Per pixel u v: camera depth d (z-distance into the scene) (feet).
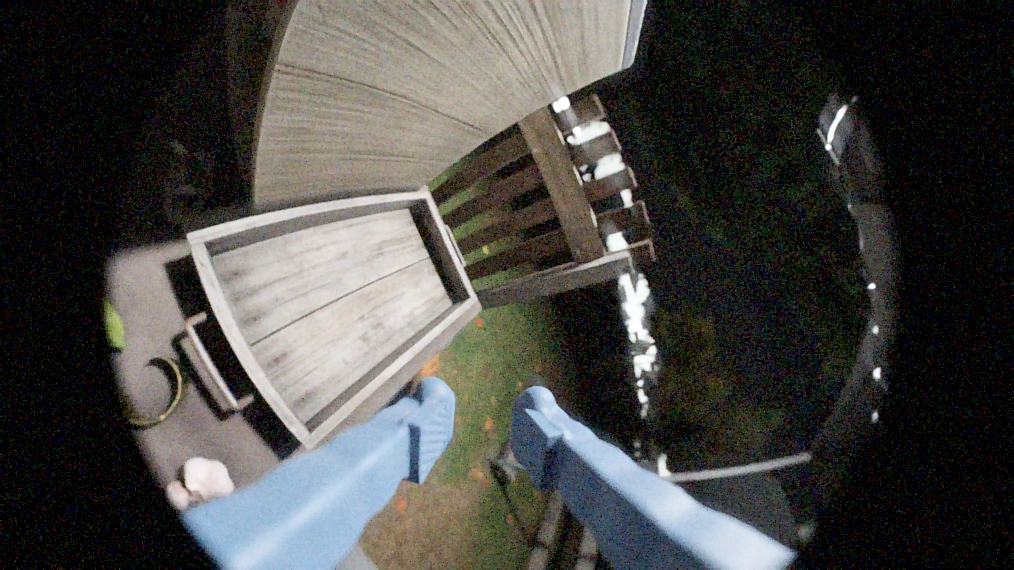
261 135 0.266
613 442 7.167
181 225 0.286
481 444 4.000
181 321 0.272
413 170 0.922
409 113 0.516
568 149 1.630
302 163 0.443
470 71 0.439
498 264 2.389
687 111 7.670
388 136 0.575
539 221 2.008
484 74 0.471
